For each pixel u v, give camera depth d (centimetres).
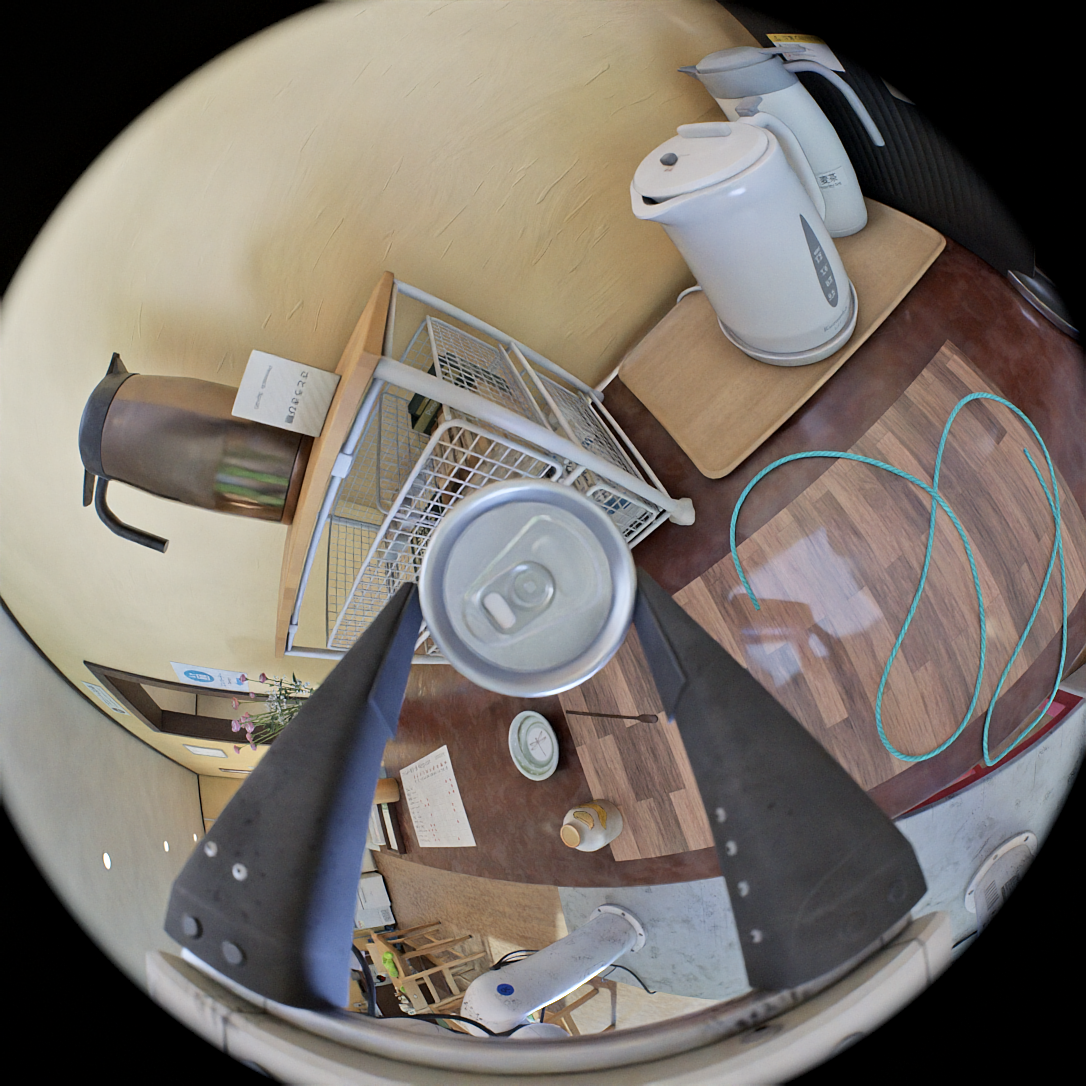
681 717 7.1
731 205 13.6
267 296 25.4
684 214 15.9
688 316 37.1
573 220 29.1
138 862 57.2
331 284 27.7
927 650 15.4
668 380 38.7
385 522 24.9
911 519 18.0
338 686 6.9
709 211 14.8
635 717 35.3
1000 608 10.0
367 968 10.6
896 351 18.1
